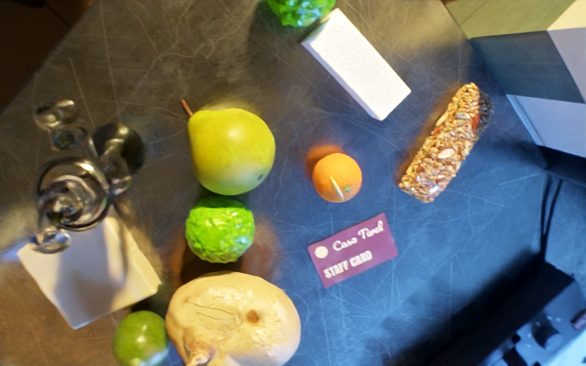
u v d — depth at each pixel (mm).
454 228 407
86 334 366
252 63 320
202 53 310
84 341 367
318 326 413
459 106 346
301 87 333
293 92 333
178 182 338
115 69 300
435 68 350
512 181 404
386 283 412
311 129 346
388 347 485
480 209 407
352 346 434
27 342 356
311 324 410
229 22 306
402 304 468
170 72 309
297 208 366
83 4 1071
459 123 347
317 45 301
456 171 362
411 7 329
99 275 322
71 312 327
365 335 472
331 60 307
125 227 338
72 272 316
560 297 451
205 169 276
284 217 367
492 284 488
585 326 479
